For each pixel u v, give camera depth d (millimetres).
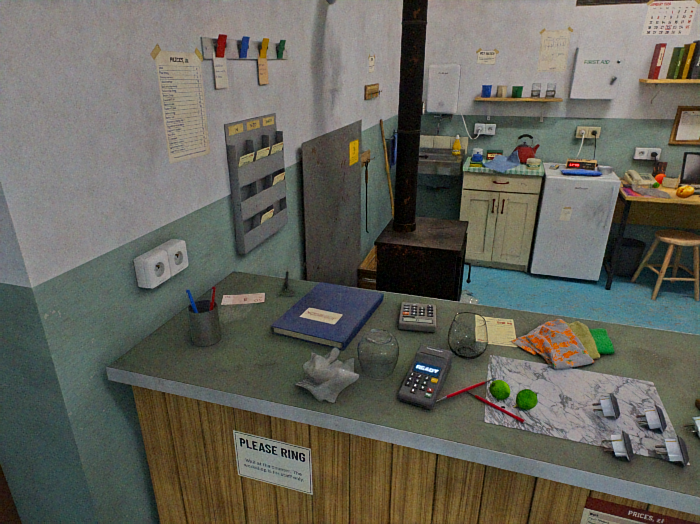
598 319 3301
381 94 3591
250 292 1564
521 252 3949
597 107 3820
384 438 1000
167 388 1147
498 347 1263
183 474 1336
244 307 1469
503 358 1214
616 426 992
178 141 1398
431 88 3992
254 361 1206
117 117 1172
